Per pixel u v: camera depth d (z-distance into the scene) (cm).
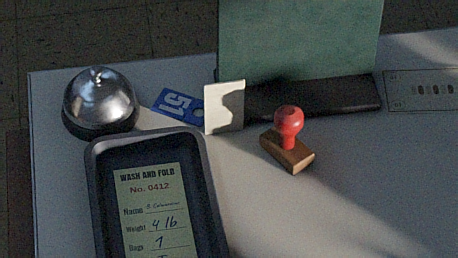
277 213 117.4
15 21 270.8
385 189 117.9
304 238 115.2
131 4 270.5
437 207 115.9
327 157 121.2
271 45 122.1
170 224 117.1
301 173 120.3
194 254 114.6
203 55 132.2
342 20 119.8
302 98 125.1
